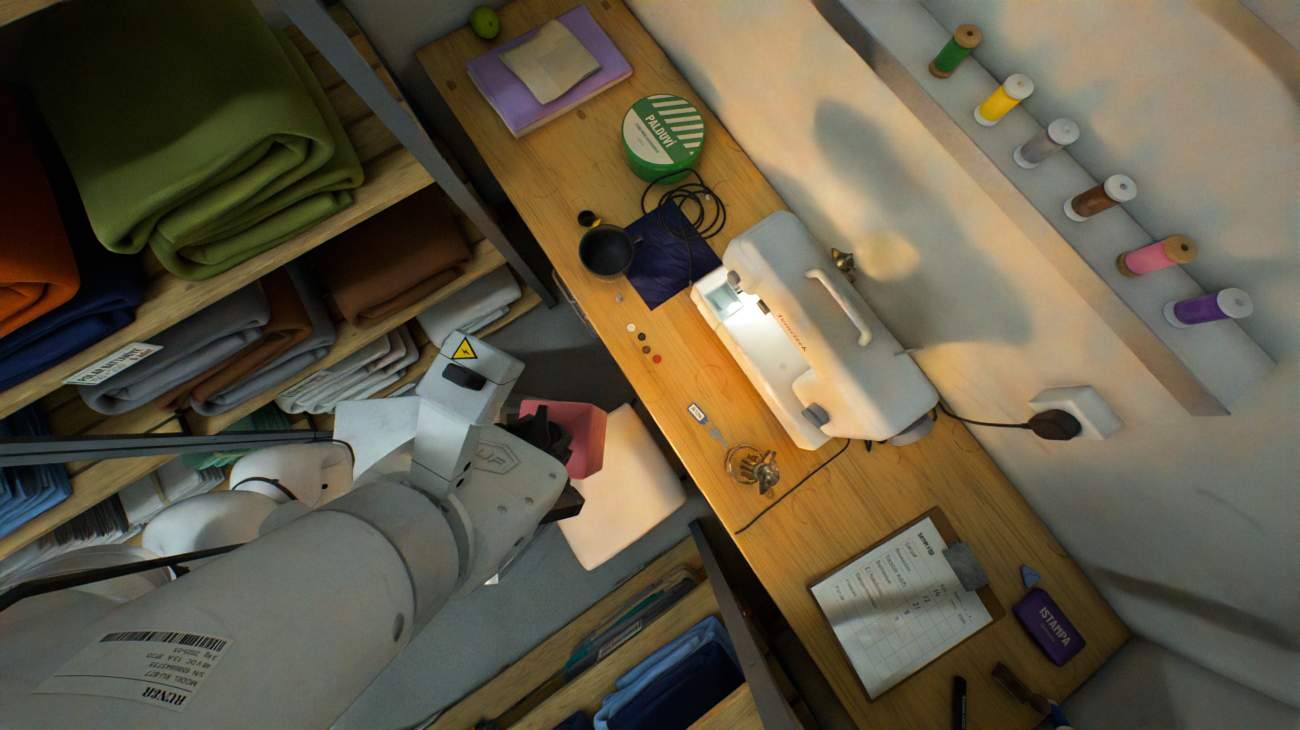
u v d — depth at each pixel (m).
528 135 0.956
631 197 0.925
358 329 1.099
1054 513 0.753
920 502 0.793
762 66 0.751
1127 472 0.583
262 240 0.694
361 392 1.415
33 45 0.606
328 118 0.733
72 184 0.692
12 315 0.578
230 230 0.668
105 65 0.602
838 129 0.682
